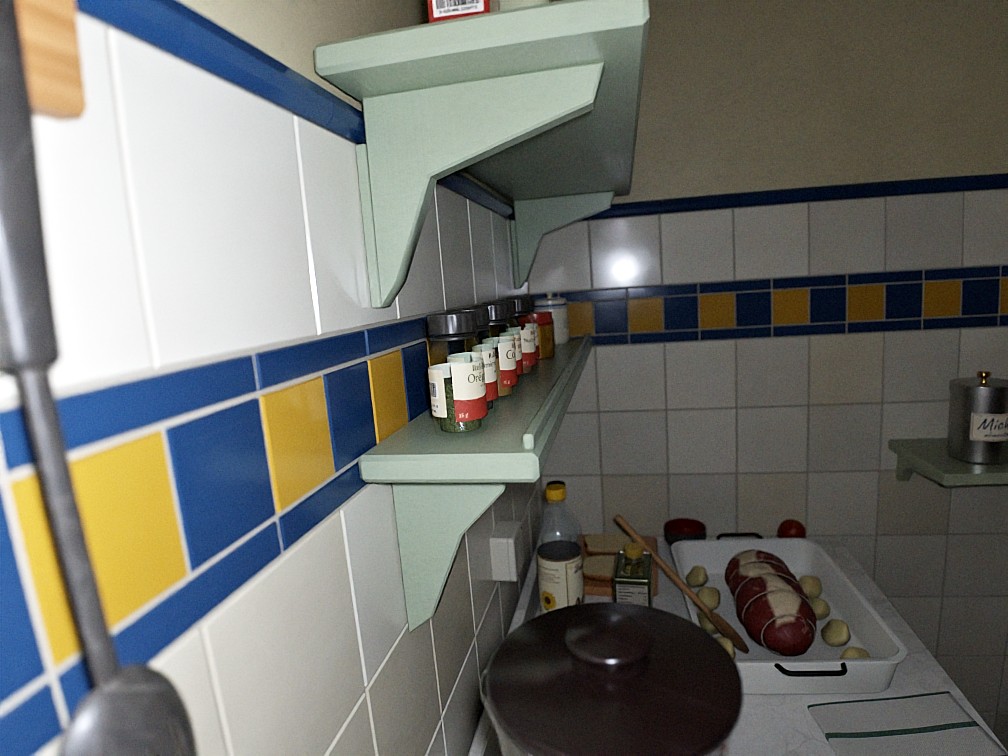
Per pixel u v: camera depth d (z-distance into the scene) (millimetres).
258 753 312
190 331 279
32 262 167
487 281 915
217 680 285
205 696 276
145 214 253
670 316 1259
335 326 425
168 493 261
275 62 345
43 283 170
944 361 1164
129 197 247
